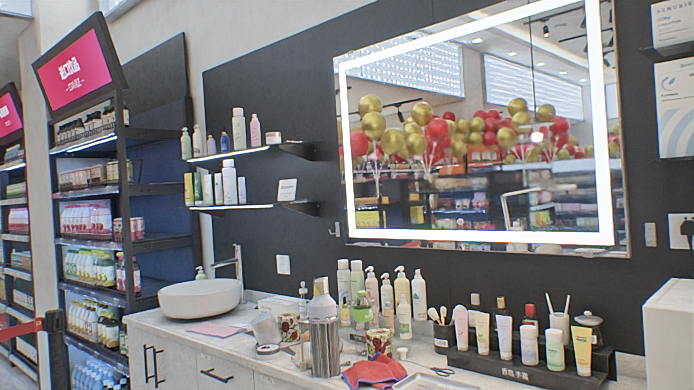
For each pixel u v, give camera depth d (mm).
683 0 1008
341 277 1844
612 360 1255
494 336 1404
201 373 1852
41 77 3150
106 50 2449
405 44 1691
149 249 2542
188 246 2821
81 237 2920
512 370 1291
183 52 2766
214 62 2606
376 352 1479
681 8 1011
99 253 2876
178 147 2851
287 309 2016
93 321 2959
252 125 2046
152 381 2155
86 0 3489
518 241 1440
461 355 1397
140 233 2629
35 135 3454
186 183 2480
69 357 3304
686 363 906
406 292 1652
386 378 1322
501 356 1338
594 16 1271
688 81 1004
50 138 3231
